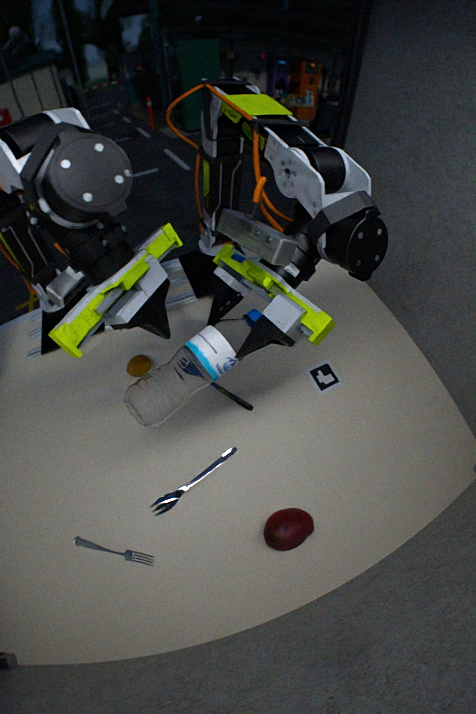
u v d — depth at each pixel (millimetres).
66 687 198
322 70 4170
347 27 2644
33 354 606
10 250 381
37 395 570
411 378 566
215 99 285
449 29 166
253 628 329
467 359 465
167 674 236
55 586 360
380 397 547
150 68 5769
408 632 164
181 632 330
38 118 145
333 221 216
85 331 226
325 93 4766
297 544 363
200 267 703
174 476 482
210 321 346
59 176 131
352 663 161
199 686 197
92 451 505
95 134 137
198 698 172
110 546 411
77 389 577
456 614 145
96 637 313
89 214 155
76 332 220
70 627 318
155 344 632
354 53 335
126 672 248
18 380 591
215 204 495
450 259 433
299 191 238
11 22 4343
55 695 175
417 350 605
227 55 3293
